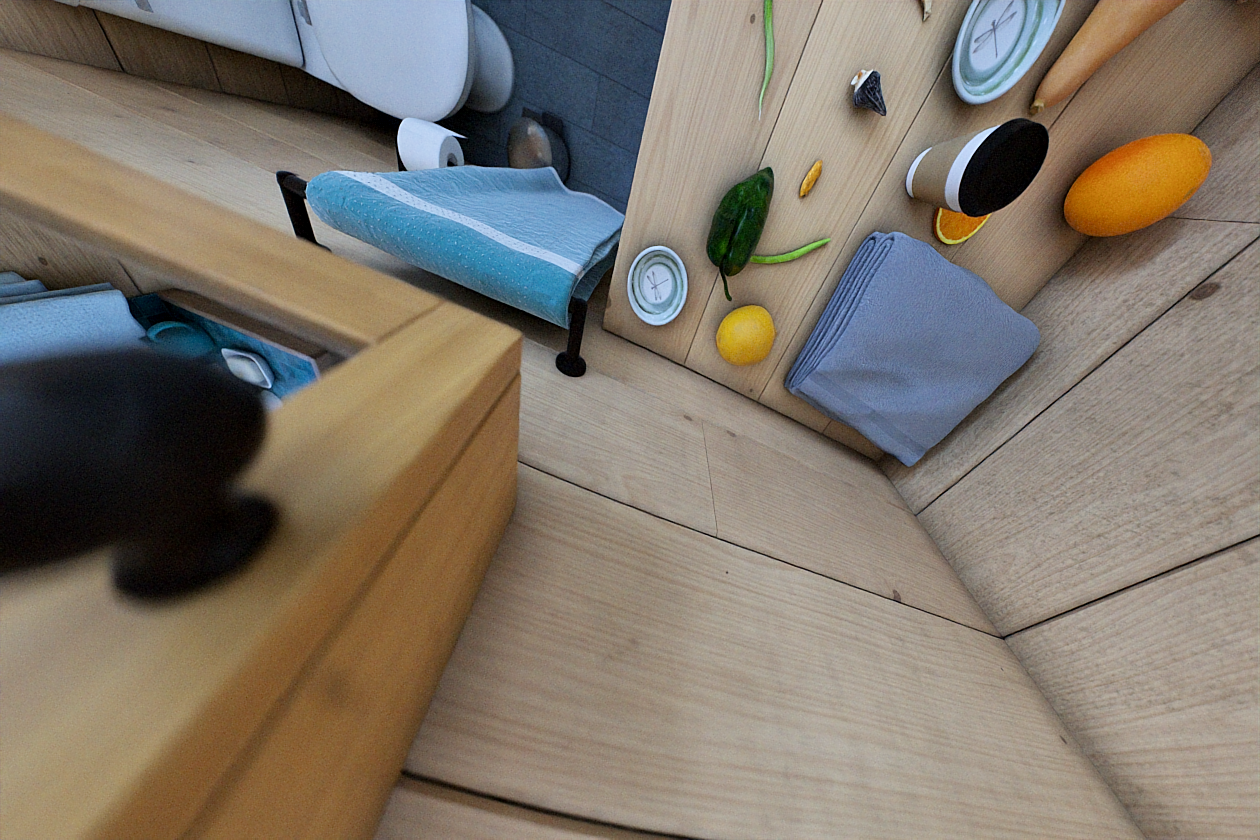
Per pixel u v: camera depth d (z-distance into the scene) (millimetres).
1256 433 200
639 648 177
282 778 52
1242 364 211
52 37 424
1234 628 193
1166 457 238
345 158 606
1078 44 227
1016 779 201
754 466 364
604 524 229
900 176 314
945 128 287
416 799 106
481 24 817
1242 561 195
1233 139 234
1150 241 271
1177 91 244
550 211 496
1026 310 363
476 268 289
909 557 357
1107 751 232
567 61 909
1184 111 250
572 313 320
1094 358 294
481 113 1005
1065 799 203
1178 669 210
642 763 140
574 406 313
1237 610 193
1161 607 224
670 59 290
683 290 400
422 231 279
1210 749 191
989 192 235
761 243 373
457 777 115
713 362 472
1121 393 271
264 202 360
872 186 323
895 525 400
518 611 166
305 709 55
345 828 77
